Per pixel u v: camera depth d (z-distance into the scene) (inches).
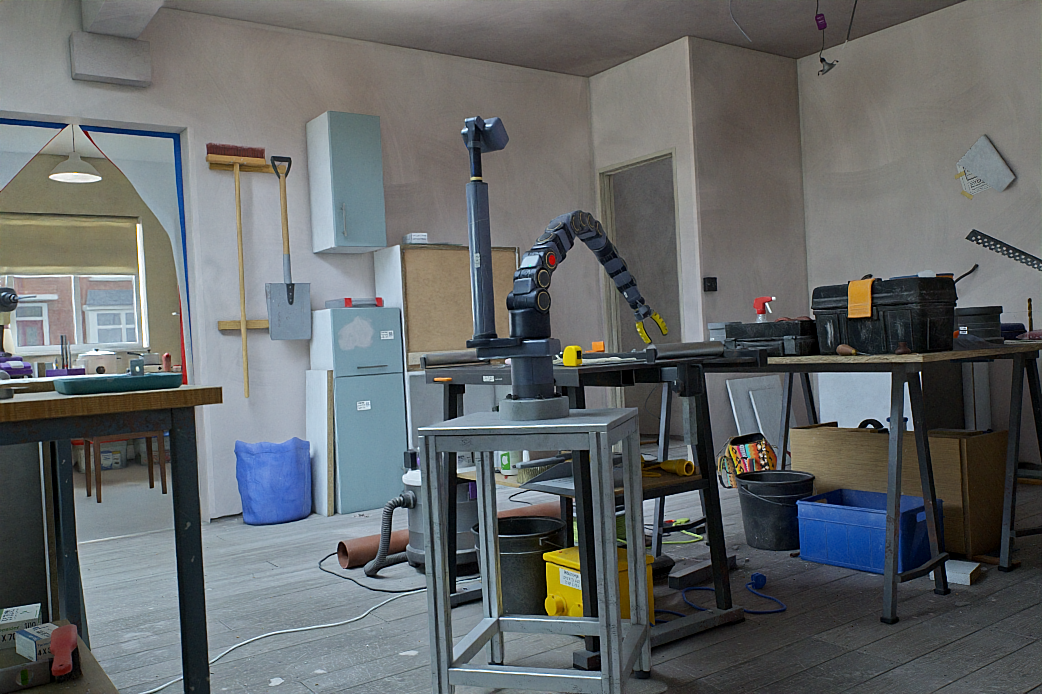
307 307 188.46
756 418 217.90
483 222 81.72
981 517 125.41
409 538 133.20
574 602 100.17
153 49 176.70
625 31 206.47
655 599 113.27
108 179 306.86
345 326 183.88
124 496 223.43
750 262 222.81
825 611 104.94
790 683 84.38
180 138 184.90
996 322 107.87
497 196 223.65
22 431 43.63
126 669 97.87
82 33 165.34
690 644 96.27
